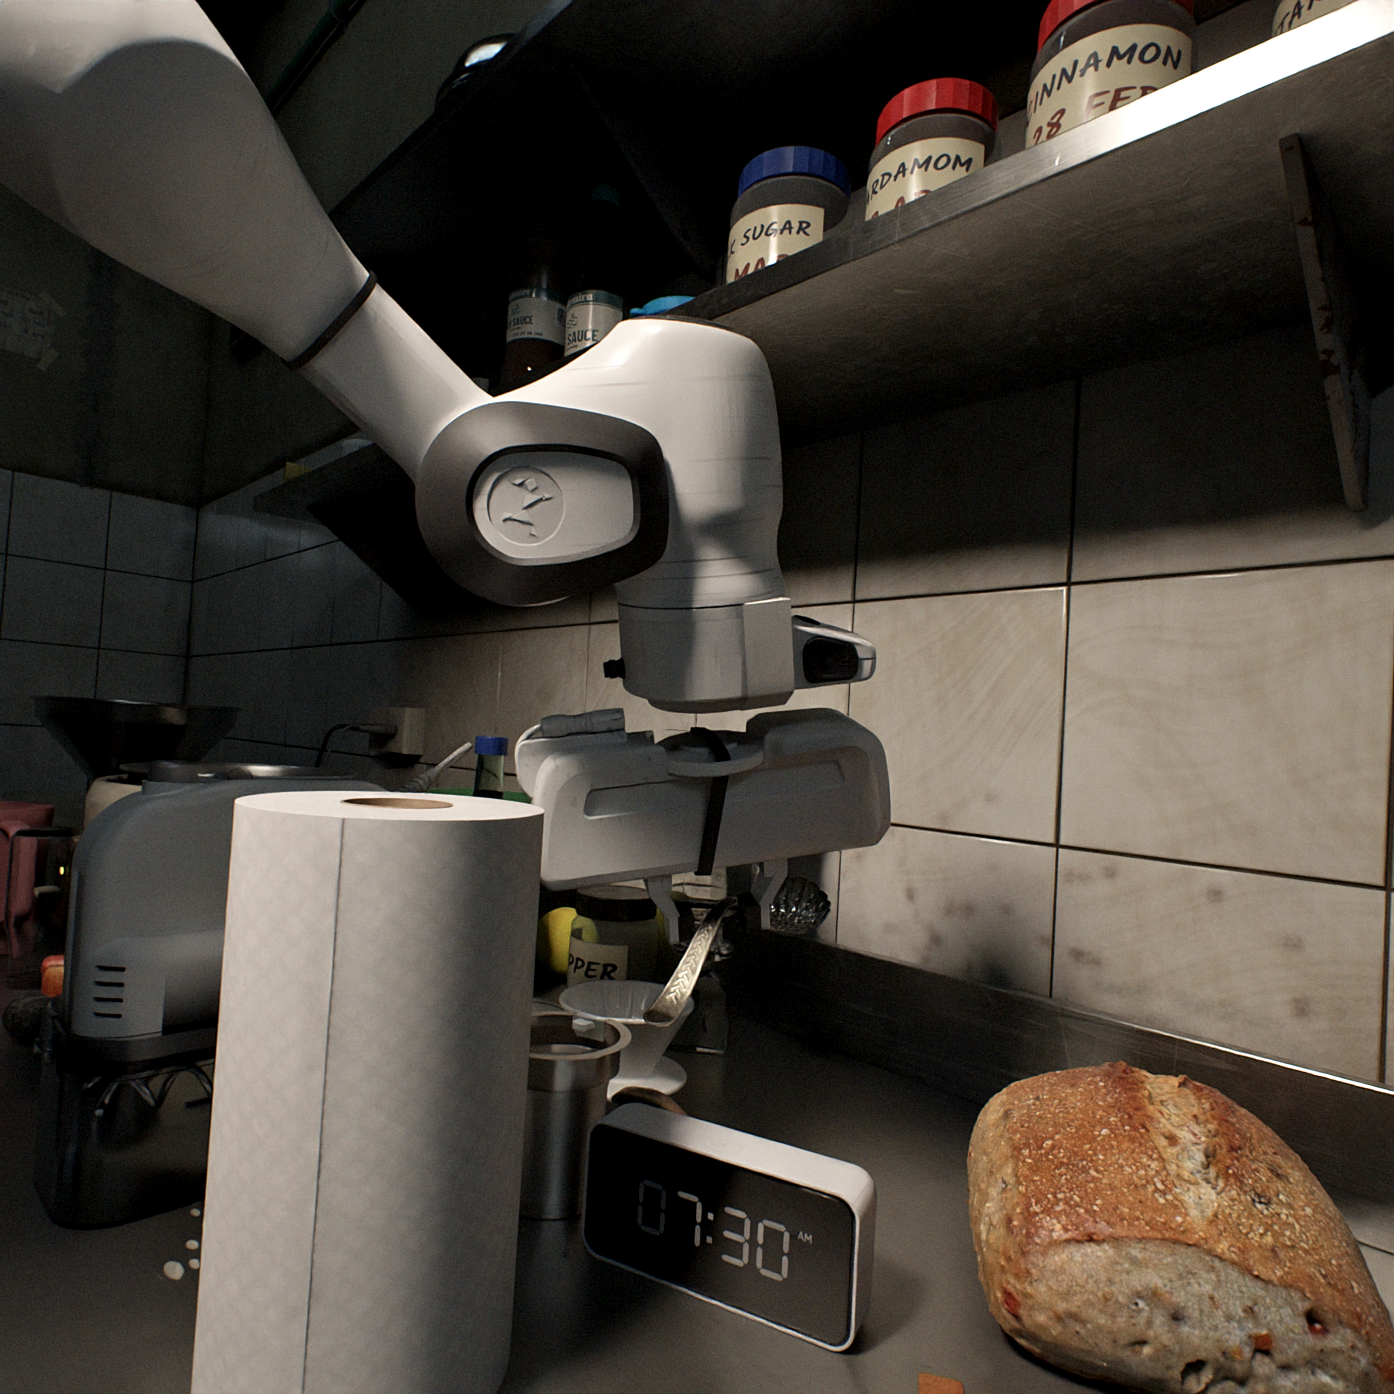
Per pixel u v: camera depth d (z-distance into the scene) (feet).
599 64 2.770
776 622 1.405
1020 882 2.269
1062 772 2.212
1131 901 2.075
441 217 3.660
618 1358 1.242
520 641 3.998
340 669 5.398
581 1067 1.575
